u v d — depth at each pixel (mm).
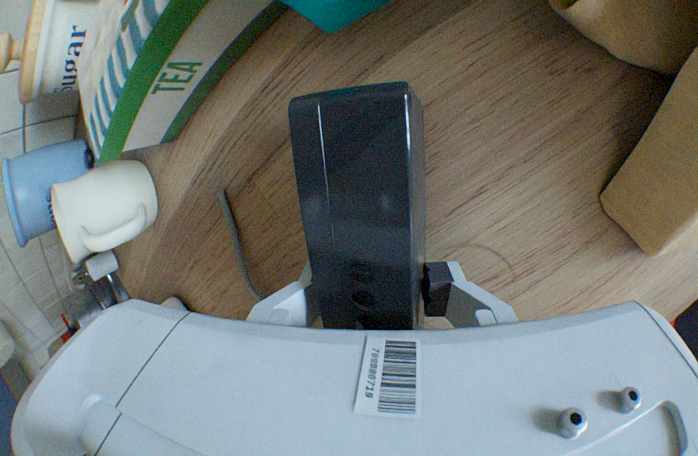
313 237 75
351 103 59
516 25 86
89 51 74
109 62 71
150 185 180
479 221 126
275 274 176
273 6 98
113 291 339
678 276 92
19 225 111
